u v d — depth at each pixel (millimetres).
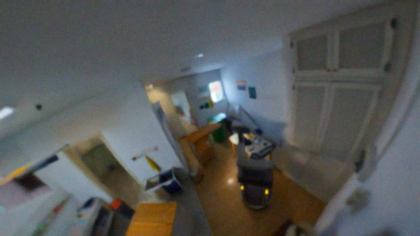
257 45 1371
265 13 494
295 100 1200
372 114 497
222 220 1422
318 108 960
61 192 1006
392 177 197
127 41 429
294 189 1525
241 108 4344
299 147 1362
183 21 447
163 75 1975
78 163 1226
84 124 1165
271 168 911
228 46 1175
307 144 1224
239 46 1273
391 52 285
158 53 777
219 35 767
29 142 702
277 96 2527
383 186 228
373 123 508
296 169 1525
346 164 773
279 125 2816
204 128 2906
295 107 1235
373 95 463
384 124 425
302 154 1341
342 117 744
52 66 256
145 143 1738
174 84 3950
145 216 1075
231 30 707
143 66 956
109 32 302
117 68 703
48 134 872
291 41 941
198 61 1685
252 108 3688
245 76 3337
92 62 433
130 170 1704
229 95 4817
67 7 122
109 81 910
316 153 1107
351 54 517
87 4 150
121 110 1420
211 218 1489
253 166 1005
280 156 1841
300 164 1421
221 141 3673
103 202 1467
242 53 1858
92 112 1198
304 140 1256
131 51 552
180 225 1086
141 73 1189
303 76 988
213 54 1443
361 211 287
